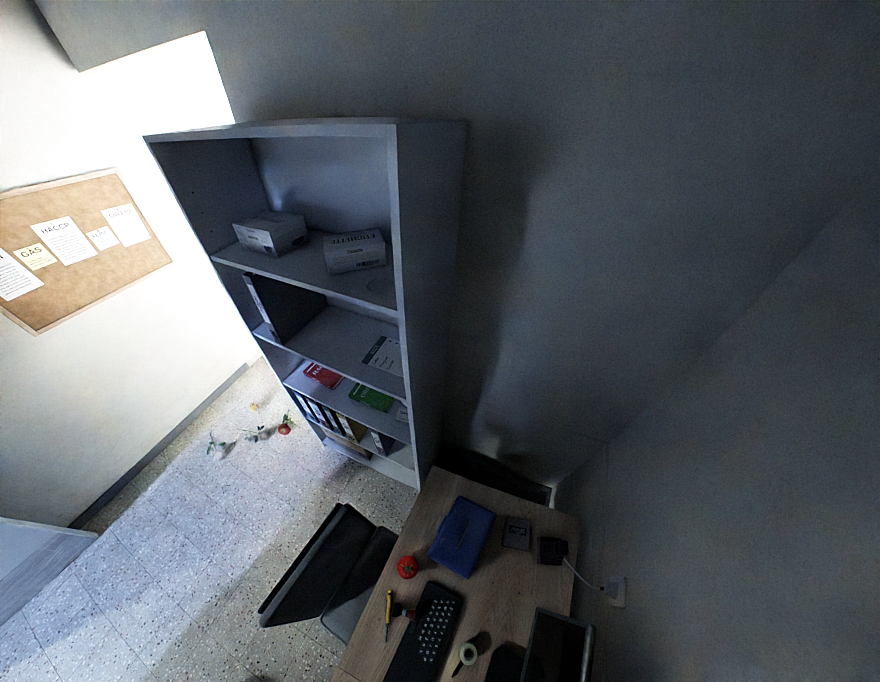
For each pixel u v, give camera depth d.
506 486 1.738
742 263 0.508
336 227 0.875
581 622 0.493
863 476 0.267
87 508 1.280
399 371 0.931
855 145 0.318
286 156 0.748
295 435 1.898
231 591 1.178
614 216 0.572
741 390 0.518
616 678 0.518
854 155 0.325
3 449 0.923
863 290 0.321
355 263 0.700
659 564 0.564
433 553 0.815
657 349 0.746
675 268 0.584
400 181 0.396
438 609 0.739
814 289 0.401
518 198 0.637
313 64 0.567
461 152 0.577
